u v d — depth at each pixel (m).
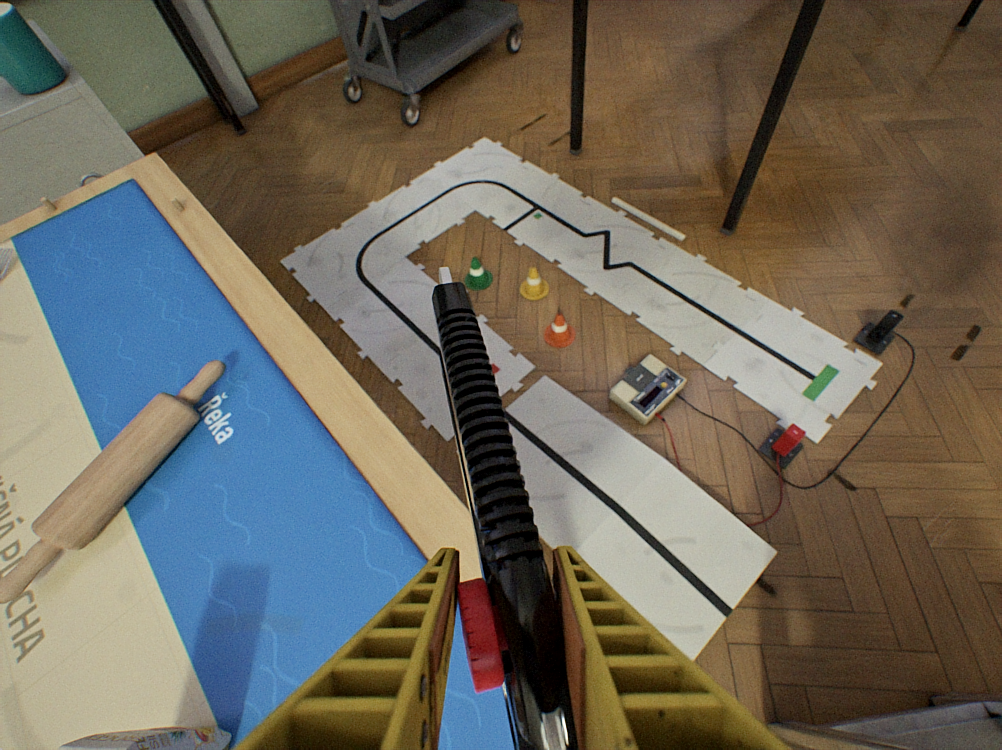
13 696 0.351
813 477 1.042
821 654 0.869
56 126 0.769
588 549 0.933
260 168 1.891
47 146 0.776
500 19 2.137
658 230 1.498
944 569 0.924
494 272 1.465
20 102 0.739
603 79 2.016
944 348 1.182
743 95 1.857
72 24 1.671
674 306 1.324
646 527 0.946
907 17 2.062
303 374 0.488
